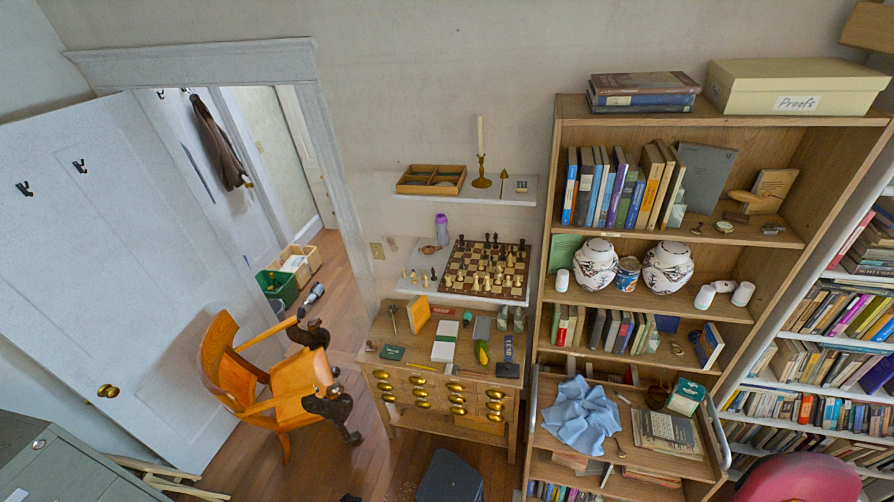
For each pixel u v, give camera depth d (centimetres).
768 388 150.2
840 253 108.9
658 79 102.5
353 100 144.7
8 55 143.3
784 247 111.4
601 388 159.5
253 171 334.6
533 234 164.7
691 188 123.6
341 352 290.5
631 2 106.6
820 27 100.7
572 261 157.1
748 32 104.8
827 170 103.8
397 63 132.2
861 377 143.2
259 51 138.7
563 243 149.9
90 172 155.6
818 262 112.0
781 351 143.3
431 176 144.3
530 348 215.0
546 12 112.7
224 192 315.0
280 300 309.8
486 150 145.0
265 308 268.9
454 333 184.7
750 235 114.8
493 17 116.7
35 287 142.5
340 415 210.6
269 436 240.2
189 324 205.9
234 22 136.4
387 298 216.4
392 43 128.4
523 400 246.9
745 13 102.5
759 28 103.8
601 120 100.5
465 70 128.4
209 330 196.1
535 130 135.8
